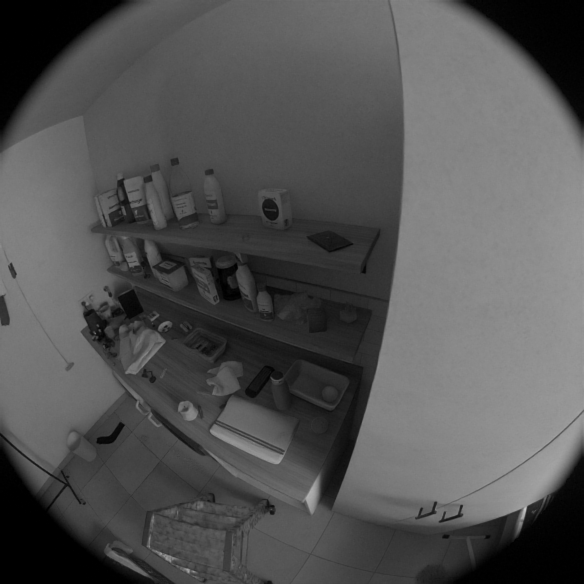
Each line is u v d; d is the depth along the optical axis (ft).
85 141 4.058
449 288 0.615
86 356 5.354
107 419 5.962
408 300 0.702
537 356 0.539
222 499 4.362
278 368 4.036
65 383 4.678
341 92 1.827
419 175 0.506
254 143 2.527
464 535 2.658
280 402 3.239
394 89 1.604
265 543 3.463
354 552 3.113
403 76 0.386
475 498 1.238
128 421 6.009
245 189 2.938
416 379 0.853
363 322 2.861
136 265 4.265
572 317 0.414
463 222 0.508
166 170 3.379
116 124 3.319
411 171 0.510
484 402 0.742
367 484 1.826
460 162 0.438
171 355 4.403
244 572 1.993
